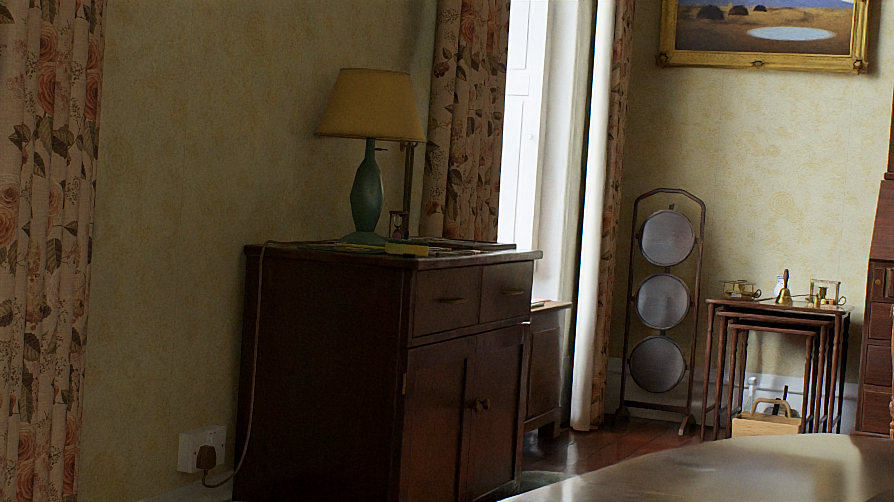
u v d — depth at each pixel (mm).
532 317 5280
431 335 3414
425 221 4267
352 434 3334
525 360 4103
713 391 6202
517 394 4083
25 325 2431
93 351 2926
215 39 3275
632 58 6324
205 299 3322
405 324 3284
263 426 3414
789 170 6098
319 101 3786
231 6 3330
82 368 2644
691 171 6242
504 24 4509
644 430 5974
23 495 2449
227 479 3333
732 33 6148
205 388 3353
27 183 2389
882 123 5964
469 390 3685
